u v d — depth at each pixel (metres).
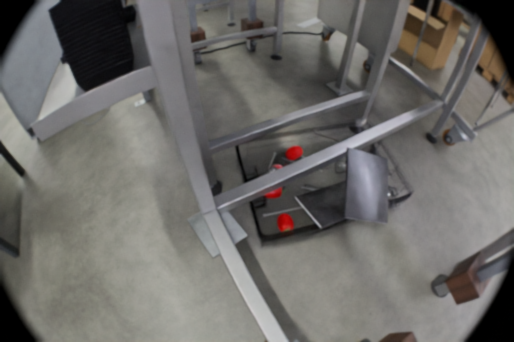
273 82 1.312
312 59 1.494
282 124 0.794
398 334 0.419
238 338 0.600
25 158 1.017
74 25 0.266
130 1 3.100
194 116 0.595
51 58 0.848
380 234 0.789
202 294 0.682
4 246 0.586
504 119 1.312
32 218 0.795
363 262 0.732
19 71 0.747
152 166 0.972
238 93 1.250
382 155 1.007
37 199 0.857
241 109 1.172
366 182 0.725
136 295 0.664
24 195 0.865
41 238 0.744
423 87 1.072
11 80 0.737
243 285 0.522
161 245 0.775
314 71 1.398
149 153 1.014
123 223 0.817
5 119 1.307
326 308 0.649
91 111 0.377
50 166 0.977
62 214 0.822
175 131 0.385
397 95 1.299
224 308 0.658
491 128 1.200
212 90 1.270
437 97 1.007
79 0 0.238
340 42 1.711
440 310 0.581
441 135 1.105
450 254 0.708
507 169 0.960
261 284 0.705
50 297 0.601
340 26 1.363
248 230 0.814
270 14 2.079
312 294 0.680
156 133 1.085
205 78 1.345
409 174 0.944
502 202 0.820
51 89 0.409
